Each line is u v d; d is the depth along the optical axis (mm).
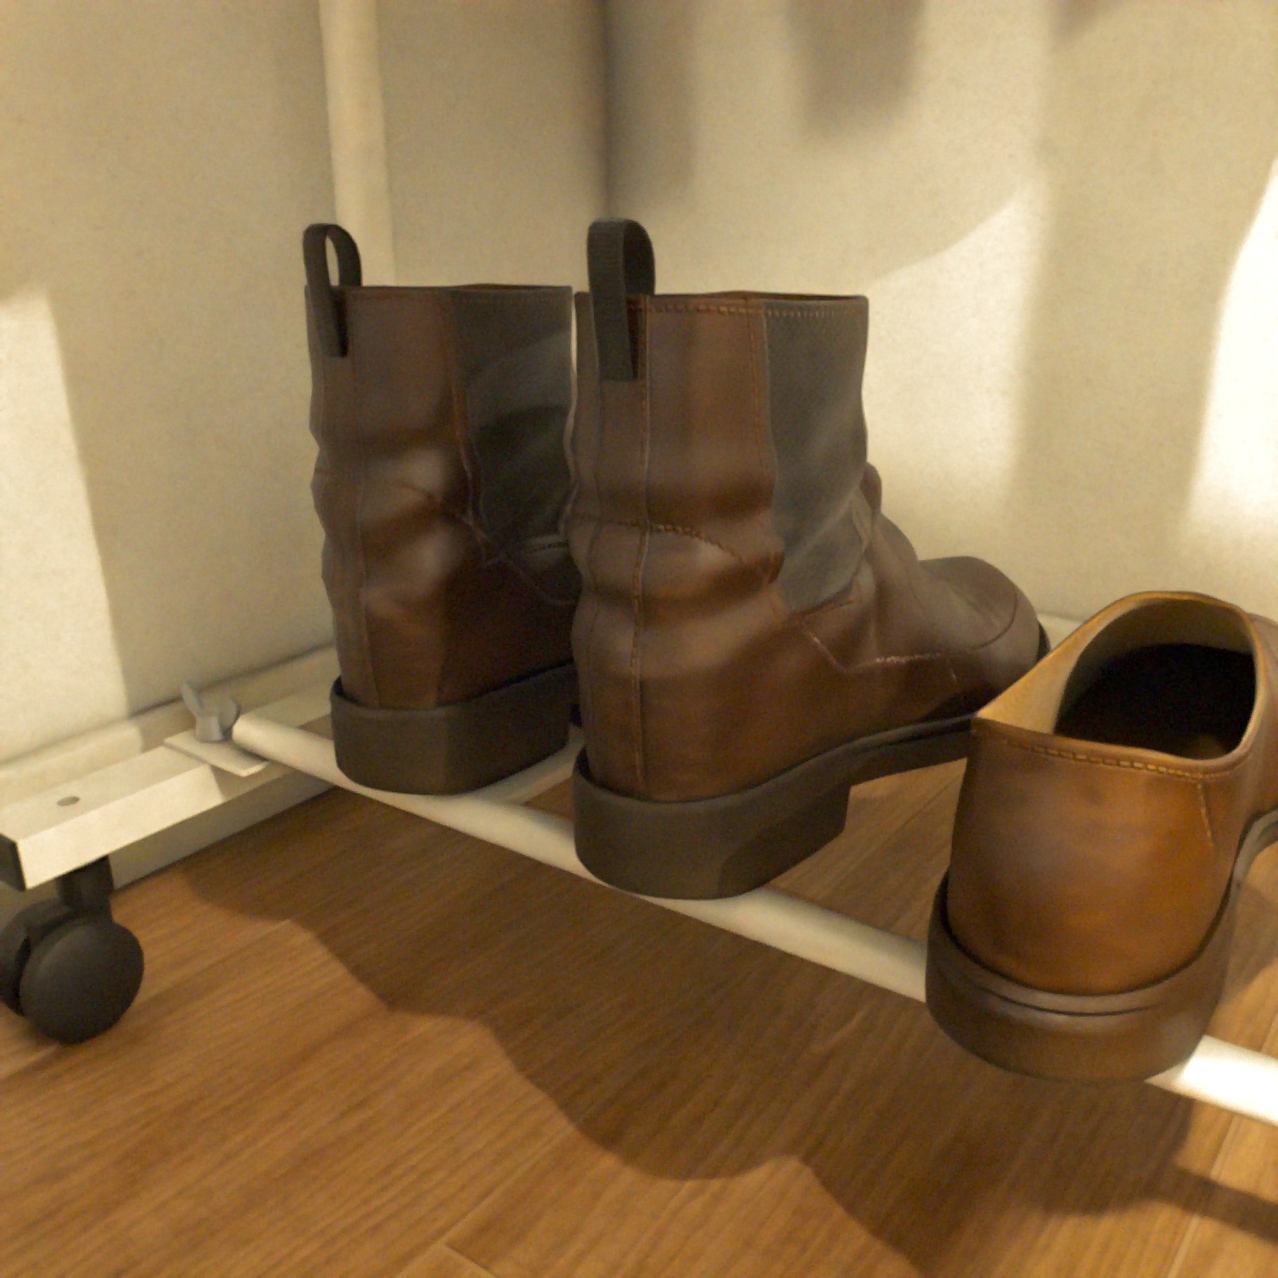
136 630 600
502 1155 430
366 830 659
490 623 434
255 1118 449
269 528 653
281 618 670
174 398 593
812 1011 504
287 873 618
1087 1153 423
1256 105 587
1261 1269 373
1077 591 710
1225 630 405
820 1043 485
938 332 716
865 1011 503
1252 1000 502
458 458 409
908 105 688
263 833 658
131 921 577
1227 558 655
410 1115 450
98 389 561
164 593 609
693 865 362
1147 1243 385
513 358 414
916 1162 422
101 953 487
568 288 438
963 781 301
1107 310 656
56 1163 427
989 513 729
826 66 710
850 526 381
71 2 515
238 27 582
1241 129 594
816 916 363
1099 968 274
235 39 582
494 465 417
